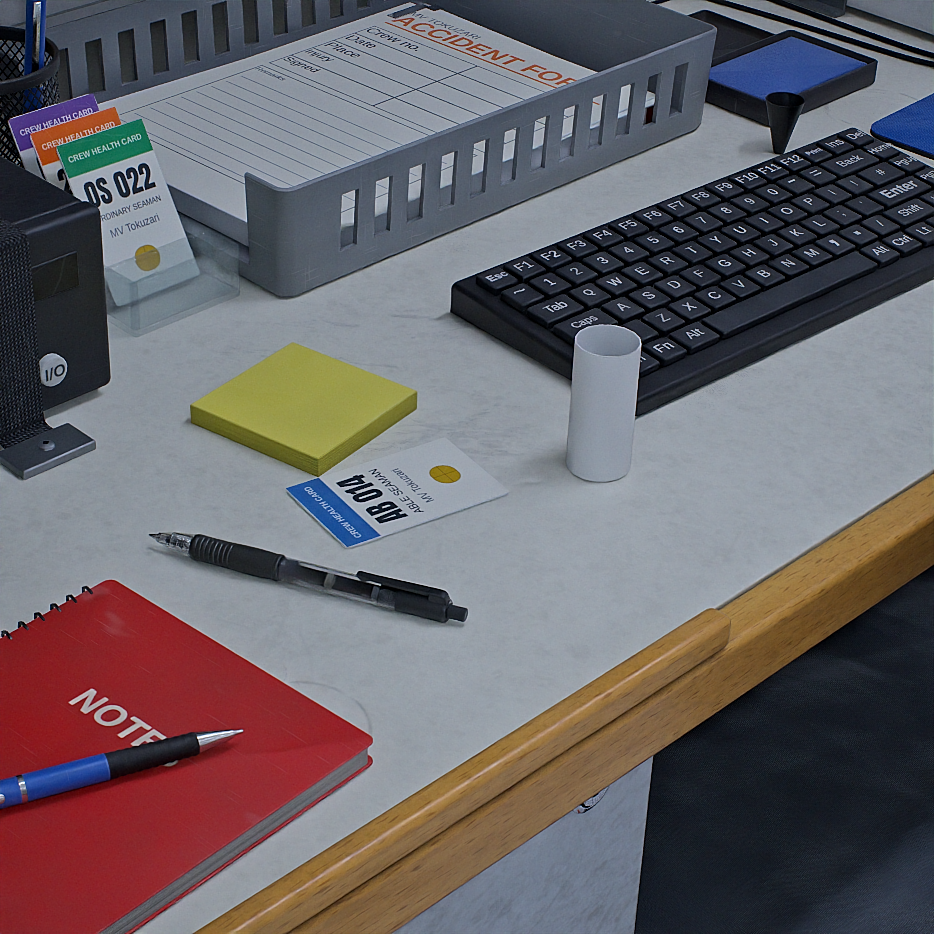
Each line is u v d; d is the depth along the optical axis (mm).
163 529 922
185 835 745
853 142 1236
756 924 1104
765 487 967
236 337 1066
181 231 1106
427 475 962
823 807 1182
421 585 871
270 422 980
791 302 1083
